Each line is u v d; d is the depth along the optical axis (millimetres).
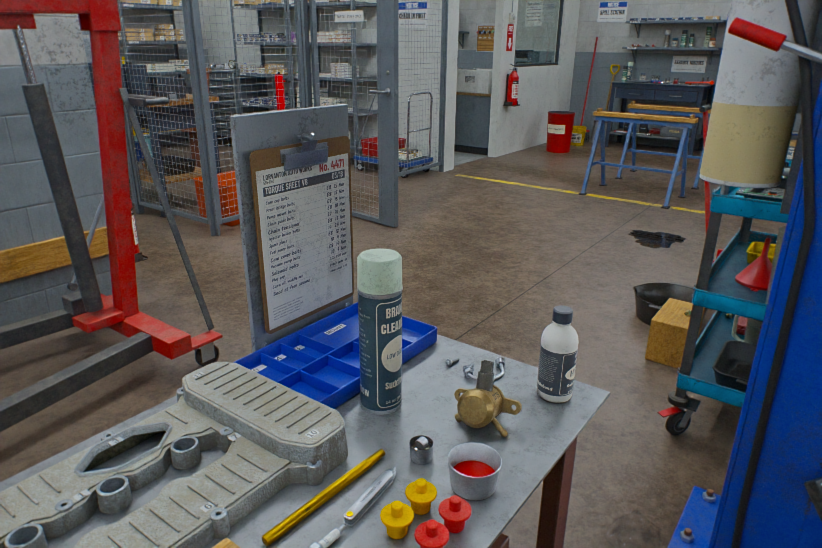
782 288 1238
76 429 2181
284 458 767
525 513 1809
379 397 896
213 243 4198
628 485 1927
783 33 1178
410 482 767
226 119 7781
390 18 4048
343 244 1155
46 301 2898
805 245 1171
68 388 2171
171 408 870
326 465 776
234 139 922
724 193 1851
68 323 2667
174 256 3939
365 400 909
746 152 1268
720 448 2108
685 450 2096
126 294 2581
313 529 692
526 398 951
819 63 1137
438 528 660
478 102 7419
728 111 1272
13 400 2025
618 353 2750
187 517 671
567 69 8631
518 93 7589
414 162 6245
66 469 745
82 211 2942
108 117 2355
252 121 939
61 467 748
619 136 8654
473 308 3204
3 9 2000
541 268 3782
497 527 697
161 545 634
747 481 1375
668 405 2356
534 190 5791
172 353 2406
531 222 4754
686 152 5292
